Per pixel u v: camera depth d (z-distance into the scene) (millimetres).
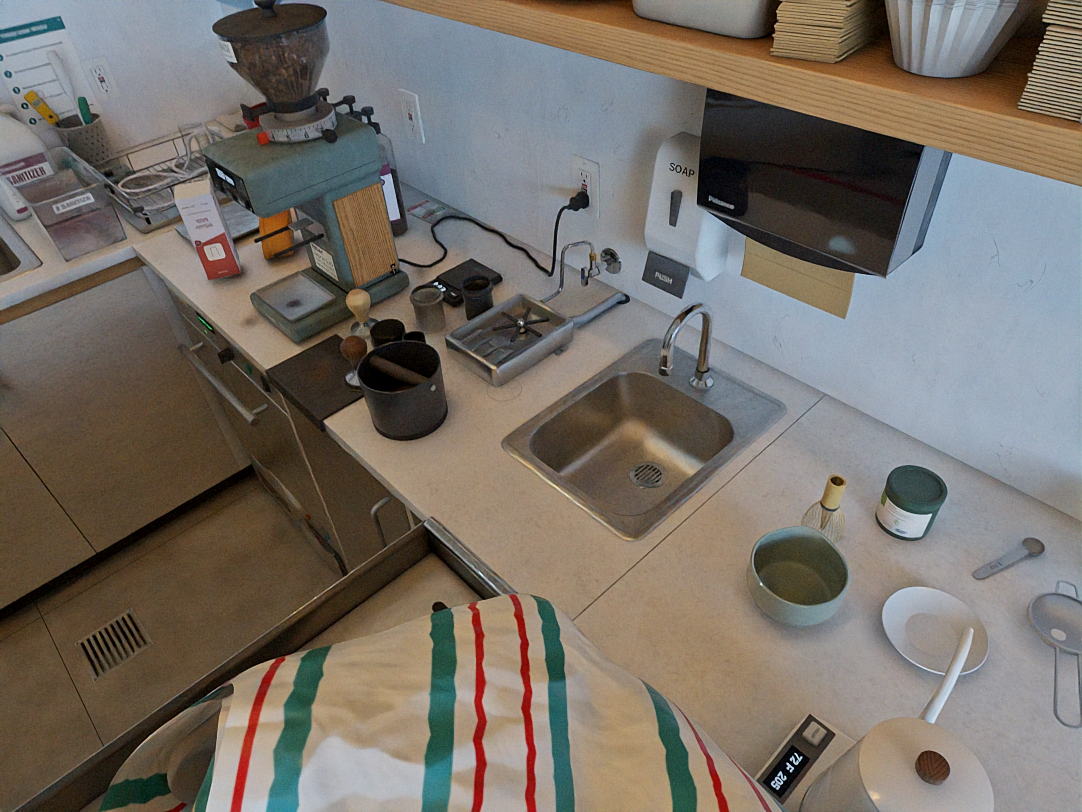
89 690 1926
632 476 1312
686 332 1399
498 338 1401
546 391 1297
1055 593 915
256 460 2200
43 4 1955
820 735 798
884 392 1161
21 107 2023
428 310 1410
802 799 750
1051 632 907
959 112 618
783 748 795
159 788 324
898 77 669
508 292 1537
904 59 672
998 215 908
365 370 1229
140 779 313
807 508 1072
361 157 1339
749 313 1288
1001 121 598
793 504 1078
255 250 1733
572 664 322
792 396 1250
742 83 753
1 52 1940
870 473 1113
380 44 1715
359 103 1921
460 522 1091
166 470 2164
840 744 795
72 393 1874
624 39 835
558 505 1104
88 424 1939
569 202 1433
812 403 1234
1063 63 564
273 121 1291
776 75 722
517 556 1039
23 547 1973
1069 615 922
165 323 1956
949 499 1068
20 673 1975
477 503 1116
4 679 1964
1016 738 817
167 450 2135
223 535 2285
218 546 2254
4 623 2095
